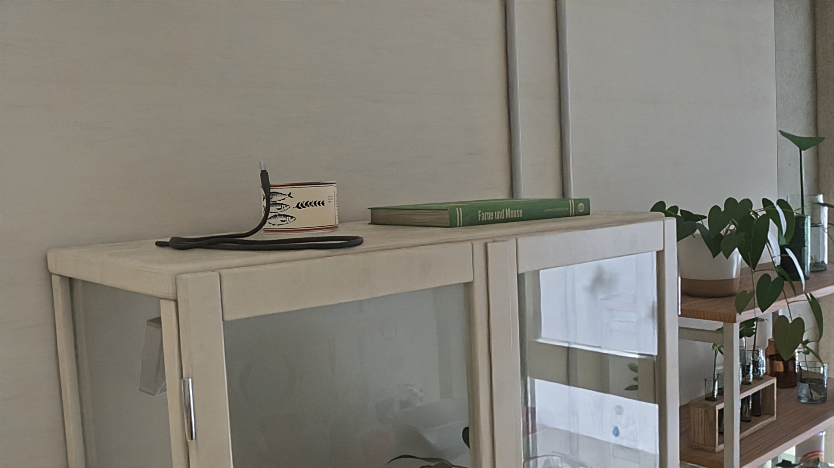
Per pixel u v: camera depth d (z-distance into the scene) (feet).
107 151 3.453
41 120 3.272
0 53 3.160
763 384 5.673
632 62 5.863
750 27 6.976
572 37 5.417
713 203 6.649
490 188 4.958
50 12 3.278
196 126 3.714
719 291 5.410
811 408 6.059
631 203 5.904
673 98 6.221
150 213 3.586
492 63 4.936
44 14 3.263
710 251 5.095
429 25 4.601
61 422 3.360
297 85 4.054
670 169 6.221
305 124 4.092
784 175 7.463
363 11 4.301
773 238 4.915
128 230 3.524
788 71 7.463
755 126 7.076
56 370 3.342
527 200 3.929
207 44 3.734
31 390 3.279
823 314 8.010
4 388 3.211
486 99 4.912
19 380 3.247
